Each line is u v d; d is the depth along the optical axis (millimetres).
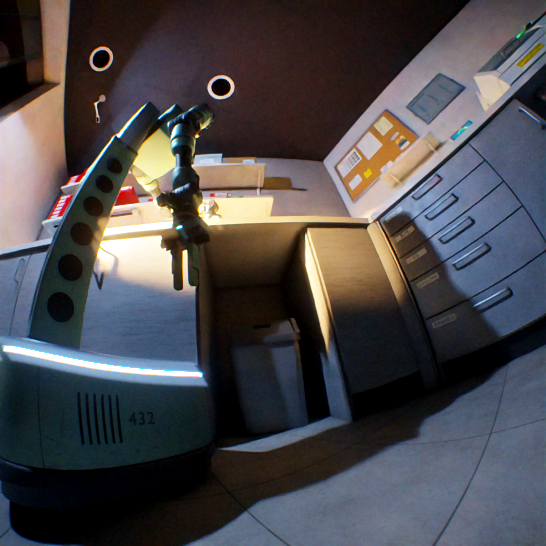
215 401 824
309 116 1945
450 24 774
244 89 1601
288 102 1784
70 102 1081
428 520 91
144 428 241
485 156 561
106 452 168
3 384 109
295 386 806
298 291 1195
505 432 160
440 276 755
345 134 2172
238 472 353
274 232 1039
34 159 976
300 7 913
